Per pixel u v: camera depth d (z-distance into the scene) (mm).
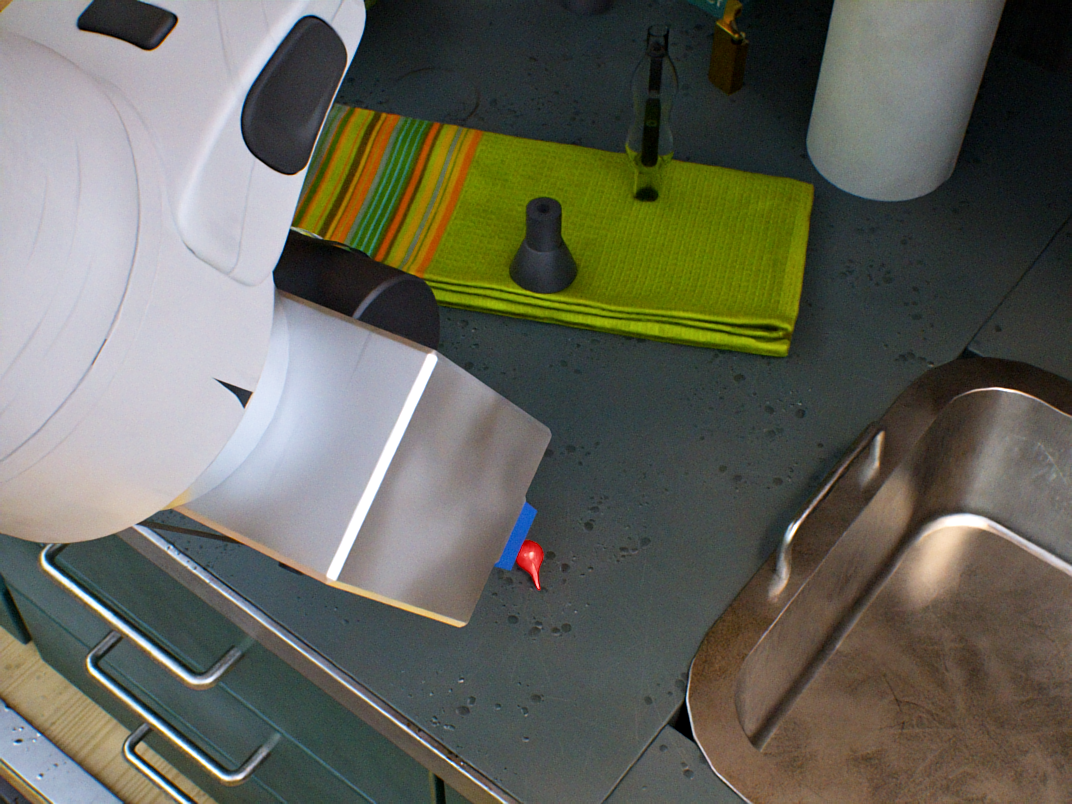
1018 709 925
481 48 1120
